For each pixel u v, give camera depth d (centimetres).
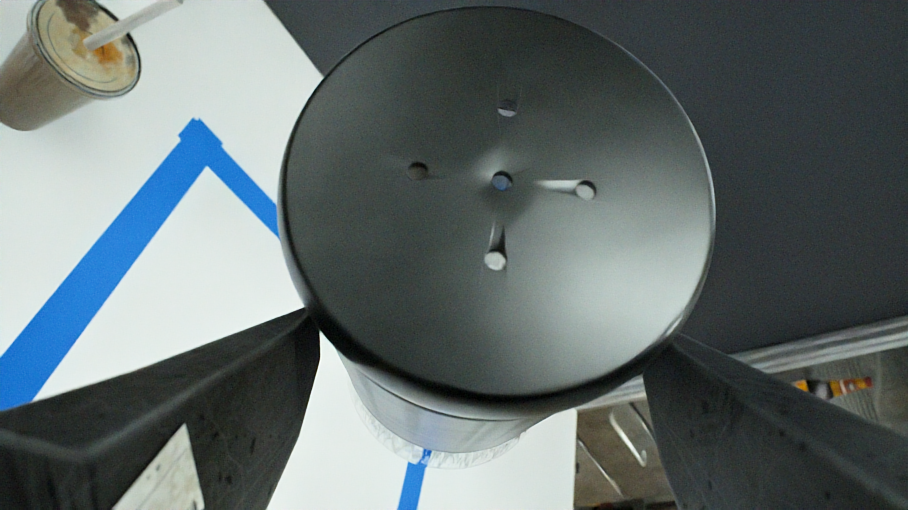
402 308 8.1
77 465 5.4
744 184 82.7
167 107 59.8
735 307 97.4
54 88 42.5
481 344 8.0
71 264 47.9
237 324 59.2
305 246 8.3
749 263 91.2
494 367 7.9
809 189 81.6
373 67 9.3
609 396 112.5
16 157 46.7
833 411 7.2
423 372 7.9
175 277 55.1
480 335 8.1
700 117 77.4
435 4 73.5
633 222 8.7
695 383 8.8
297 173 8.6
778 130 76.8
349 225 8.4
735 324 99.8
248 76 70.5
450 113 9.1
